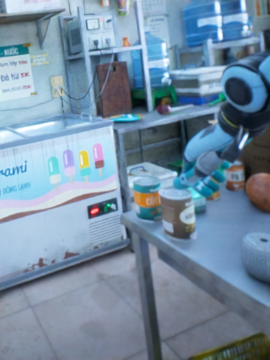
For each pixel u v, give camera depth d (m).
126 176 1.944
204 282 0.787
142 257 0.930
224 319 1.413
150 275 0.940
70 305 1.625
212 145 0.530
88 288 1.728
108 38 2.218
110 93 2.296
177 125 2.800
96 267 1.893
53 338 1.443
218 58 2.917
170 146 2.783
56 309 1.612
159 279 1.718
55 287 1.773
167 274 1.747
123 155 1.934
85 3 2.505
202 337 1.341
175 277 1.715
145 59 2.285
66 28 2.463
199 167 0.561
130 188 2.014
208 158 0.541
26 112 2.384
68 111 2.486
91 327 1.472
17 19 2.205
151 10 2.685
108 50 2.192
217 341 1.314
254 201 0.868
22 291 1.780
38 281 1.844
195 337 1.346
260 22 3.054
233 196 0.969
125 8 2.535
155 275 1.753
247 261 0.629
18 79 2.354
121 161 1.935
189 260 0.720
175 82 2.430
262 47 2.616
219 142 0.518
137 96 2.494
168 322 1.439
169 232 0.801
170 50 2.757
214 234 0.791
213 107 2.153
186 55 2.809
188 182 0.593
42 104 2.420
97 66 2.156
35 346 1.415
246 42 2.748
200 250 0.737
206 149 0.543
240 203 0.921
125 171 1.941
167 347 1.319
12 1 2.034
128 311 1.533
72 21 2.322
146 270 0.936
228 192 0.999
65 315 1.565
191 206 0.782
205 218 0.869
